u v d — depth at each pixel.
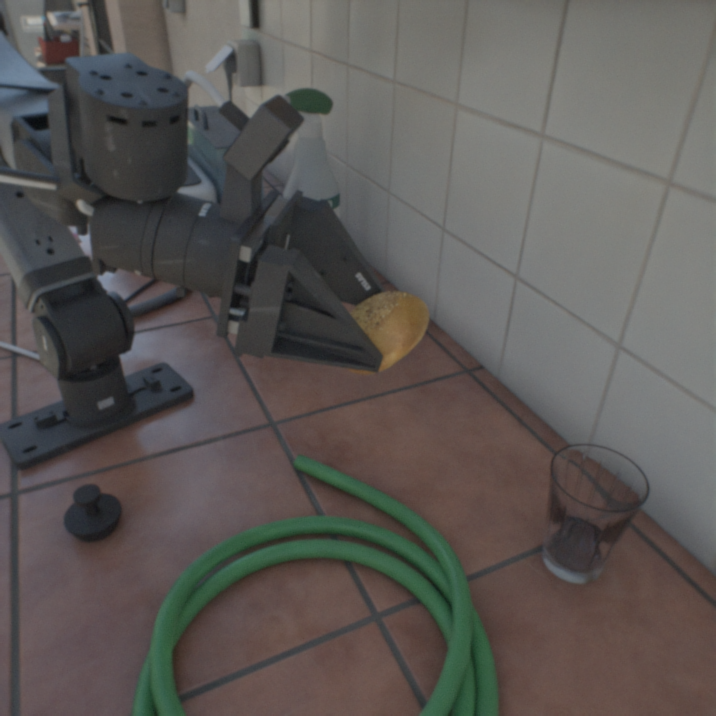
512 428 0.660
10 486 0.574
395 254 0.916
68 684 0.422
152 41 2.168
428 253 0.827
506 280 0.684
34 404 0.677
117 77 0.355
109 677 0.427
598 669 0.439
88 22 3.309
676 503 0.533
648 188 0.489
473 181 0.700
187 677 0.428
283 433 0.646
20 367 0.735
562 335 0.619
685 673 0.438
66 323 0.554
